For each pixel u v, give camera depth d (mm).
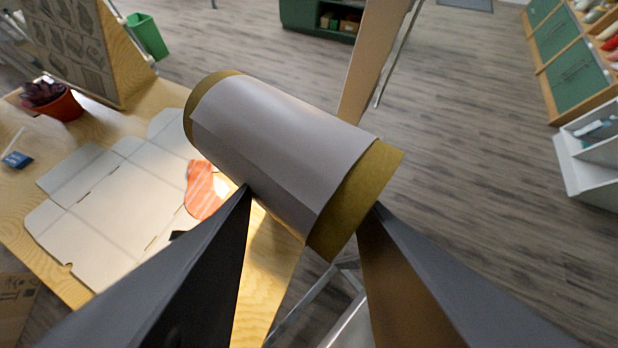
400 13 261
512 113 1771
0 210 447
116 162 511
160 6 3122
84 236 412
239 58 2297
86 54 576
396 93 1934
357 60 337
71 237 411
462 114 1770
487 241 1192
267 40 2514
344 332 308
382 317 64
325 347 303
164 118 595
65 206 448
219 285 63
